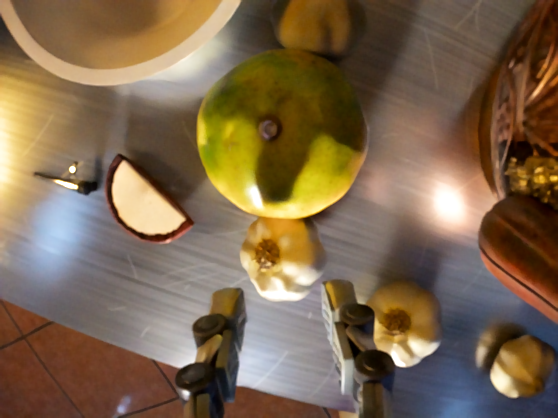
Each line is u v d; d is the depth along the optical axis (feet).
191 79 0.652
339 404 0.814
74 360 3.961
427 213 0.715
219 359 0.378
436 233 0.725
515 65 0.411
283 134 0.472
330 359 0.785
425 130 0.679
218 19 0.484
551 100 0.350
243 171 0.497
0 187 0.688
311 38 0.527
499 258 0.354
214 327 0.425
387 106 0.669
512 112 0.413
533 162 0.381
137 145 0.677
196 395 0.337
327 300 0.467
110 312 0.753
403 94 0.664
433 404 0.823
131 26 0.596
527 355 0.709
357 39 0.552
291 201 0.520
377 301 0.693
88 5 0.564
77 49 0.508
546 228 0.311
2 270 0.730
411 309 0.651
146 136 0.673
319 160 0.484
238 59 0.646
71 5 0.533
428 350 0.638
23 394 4.092
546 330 0.787
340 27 0.526
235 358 0.409
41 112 0.656
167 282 0.739
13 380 4.042
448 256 0.736
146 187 0.653
